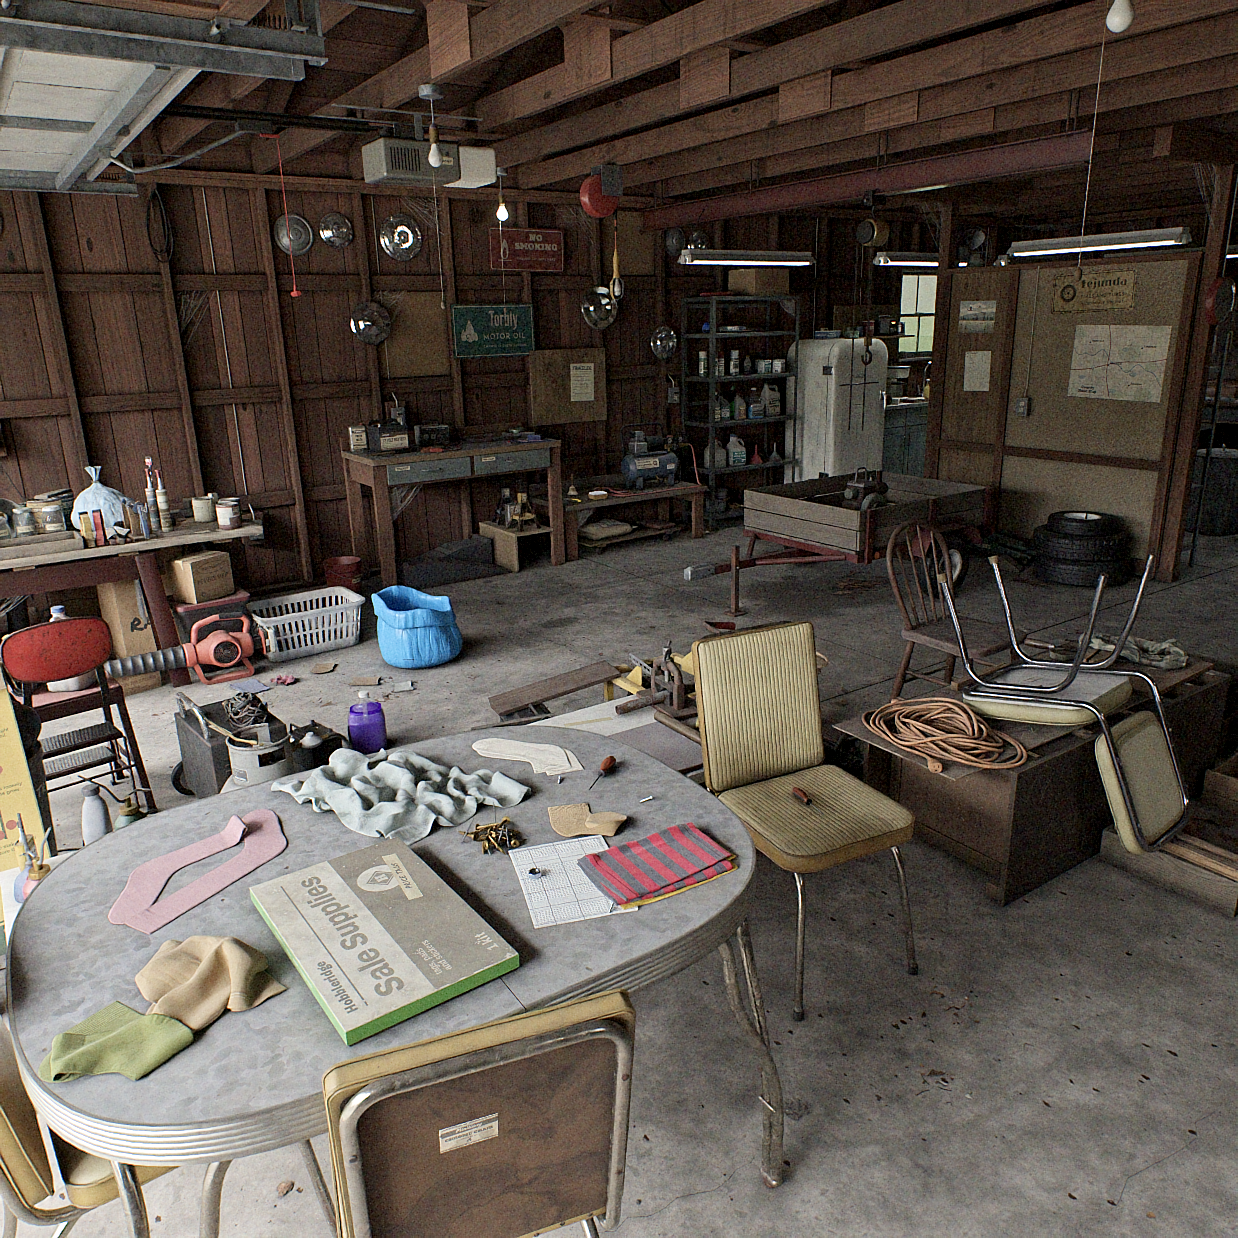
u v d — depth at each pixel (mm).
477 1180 1276
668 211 7235
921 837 3223
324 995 1361
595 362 7449
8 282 5290
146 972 1425
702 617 5701
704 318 8065
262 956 1450
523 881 1676
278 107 5275
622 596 6179
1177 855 2893
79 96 3252
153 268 5707
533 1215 1357
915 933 2744
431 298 6695
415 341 6701
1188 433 5911
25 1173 1417
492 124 4611
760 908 2879
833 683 4626
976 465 7175
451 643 4969
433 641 4881
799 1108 2148
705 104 4255
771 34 4659
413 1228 1275
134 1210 1250
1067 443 6553
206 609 4858
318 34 2612
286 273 6132
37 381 5511
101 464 5792
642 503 8150
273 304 6045
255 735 3349
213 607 4876
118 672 4558
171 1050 1290
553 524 6911
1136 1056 2272
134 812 2391
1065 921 2781
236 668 5043
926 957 2641
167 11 2331
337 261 6291
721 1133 2088
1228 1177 1951
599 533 7324
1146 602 5770
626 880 1649
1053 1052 2291
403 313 6608
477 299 6895
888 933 2747
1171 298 5831
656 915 1575
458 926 1510
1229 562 6619
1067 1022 2386
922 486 6643
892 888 2962
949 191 6908
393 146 4226
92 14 2302
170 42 2400
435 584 6521
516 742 2230
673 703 3170
